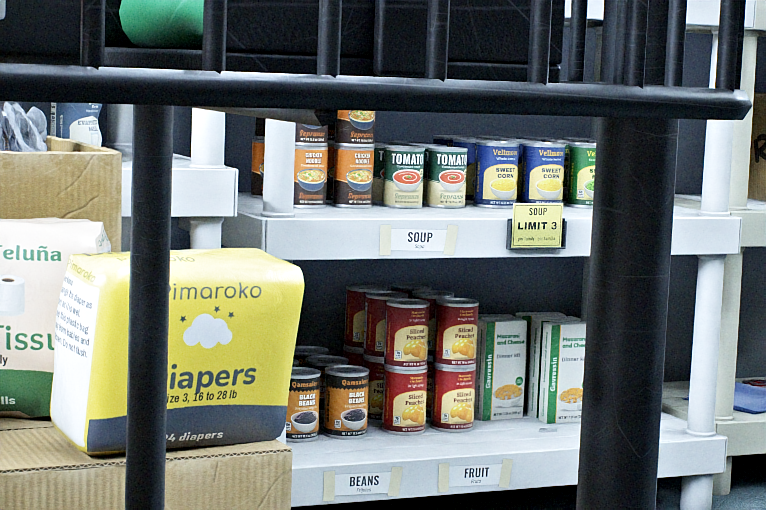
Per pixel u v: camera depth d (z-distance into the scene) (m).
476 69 0.268
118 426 1.450
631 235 0.300
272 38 0.250
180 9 0.268
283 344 1.537
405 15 0.257
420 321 2.706
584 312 3.139
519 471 2.639
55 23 0.313
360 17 0.256
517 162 2.752
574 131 3.150
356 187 2.632
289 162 2.426
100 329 1.426
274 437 1.563
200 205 2.238
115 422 1.448
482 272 3.108
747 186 2.892
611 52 0.299
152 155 0.621
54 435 1.548
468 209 2.701
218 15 0.216
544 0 0.236
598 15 2.590
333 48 0.223
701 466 2.785
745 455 3.264
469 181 2.816
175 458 1.484
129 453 0.638
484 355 2.840
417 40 0.259
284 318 1.529
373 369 2.800
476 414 2.868
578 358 2.858
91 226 1.606
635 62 0.244
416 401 2.718
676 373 3.319
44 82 0.207
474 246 2.553
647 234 0.300
